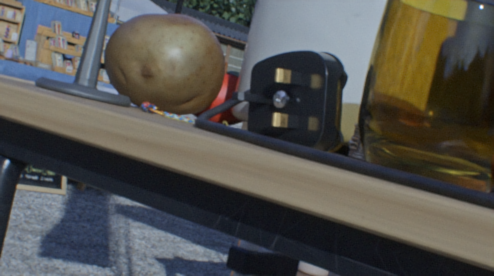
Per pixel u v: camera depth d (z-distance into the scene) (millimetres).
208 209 503
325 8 655
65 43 6280
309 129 511
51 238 4358
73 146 585
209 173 463
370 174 421
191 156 473
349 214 406
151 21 703
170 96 705
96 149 570
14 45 5977
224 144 461
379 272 428
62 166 590
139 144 499
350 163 429
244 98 515
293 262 1191
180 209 517
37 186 5828
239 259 1140
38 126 562
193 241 5361
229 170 455
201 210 506
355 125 590
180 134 480
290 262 1187
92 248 4337
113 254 4288
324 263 449
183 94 707
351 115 646
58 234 4487
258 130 533
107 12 672
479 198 378
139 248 4639
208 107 787
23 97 574
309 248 456
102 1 670
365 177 406
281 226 469
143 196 538
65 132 542
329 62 511
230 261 1149
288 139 520
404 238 388
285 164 433
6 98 585
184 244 5090
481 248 363
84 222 5136
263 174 440
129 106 677
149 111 647
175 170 482
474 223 367
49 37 6382
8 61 5761
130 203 6355
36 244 4116
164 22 702
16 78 5782
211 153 464
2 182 639
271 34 684
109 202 6141
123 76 711
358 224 403
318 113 508
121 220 5439
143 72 698
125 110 581
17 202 5193
